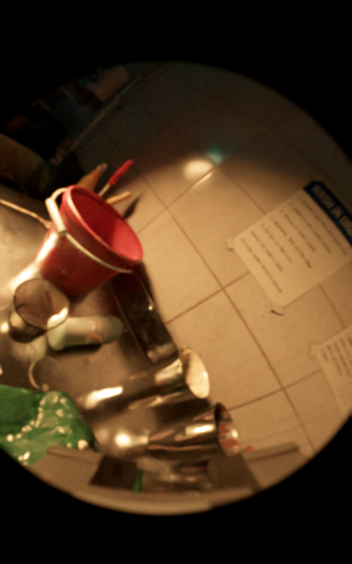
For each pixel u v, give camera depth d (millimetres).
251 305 377
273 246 356
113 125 610
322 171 298
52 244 291
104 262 281
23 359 215
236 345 388
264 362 357
